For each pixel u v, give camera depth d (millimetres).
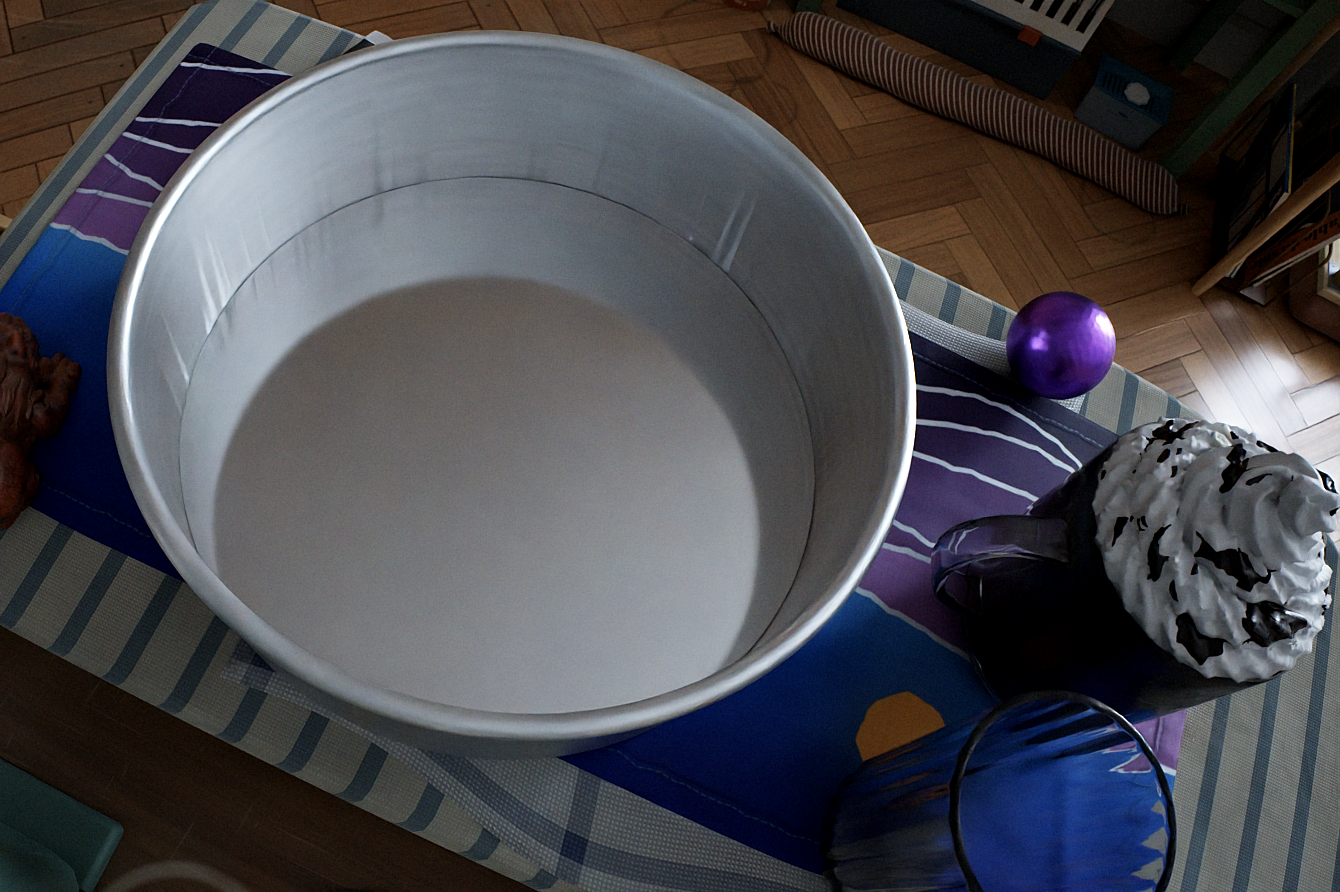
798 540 363
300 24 438
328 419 365
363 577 346
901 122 1699
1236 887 335
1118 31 1860
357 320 380
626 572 354
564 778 332
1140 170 1641
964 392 396
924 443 386
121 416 280
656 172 384
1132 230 1668
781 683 348
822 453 368
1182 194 1714
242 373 369
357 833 406
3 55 1599
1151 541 263
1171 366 1571
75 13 1641
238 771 410
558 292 391
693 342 389
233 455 357
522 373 378
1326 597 270
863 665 353
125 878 392
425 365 376
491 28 1691
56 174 400
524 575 351
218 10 438
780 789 335
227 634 340
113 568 345
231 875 396
